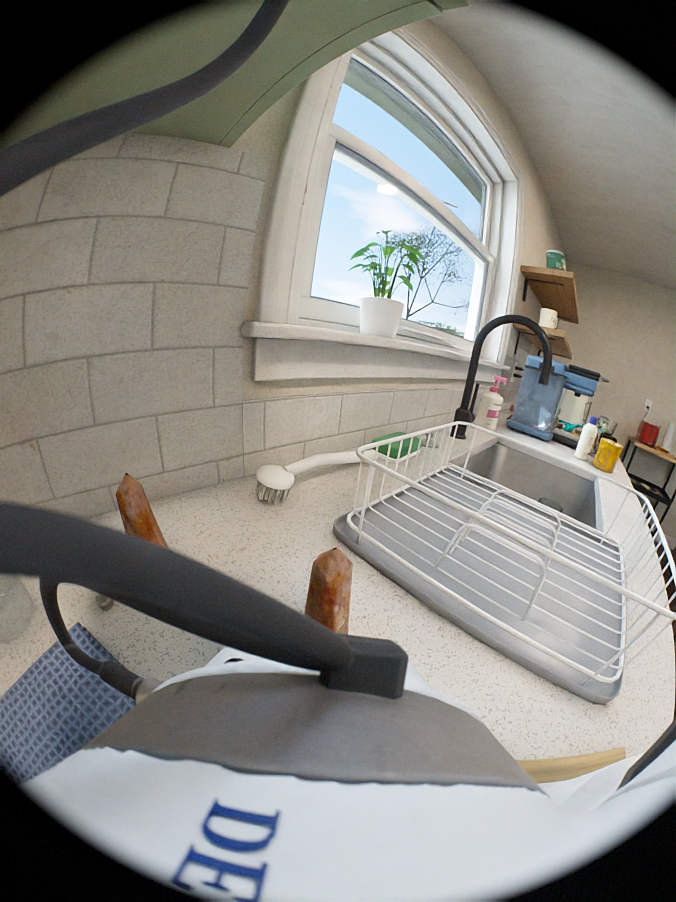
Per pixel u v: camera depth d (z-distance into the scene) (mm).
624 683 118
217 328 299
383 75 275
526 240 943
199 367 303
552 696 132
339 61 150
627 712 89
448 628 209
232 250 267
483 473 851
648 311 1452
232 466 388
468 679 161
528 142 643
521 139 633
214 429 348
